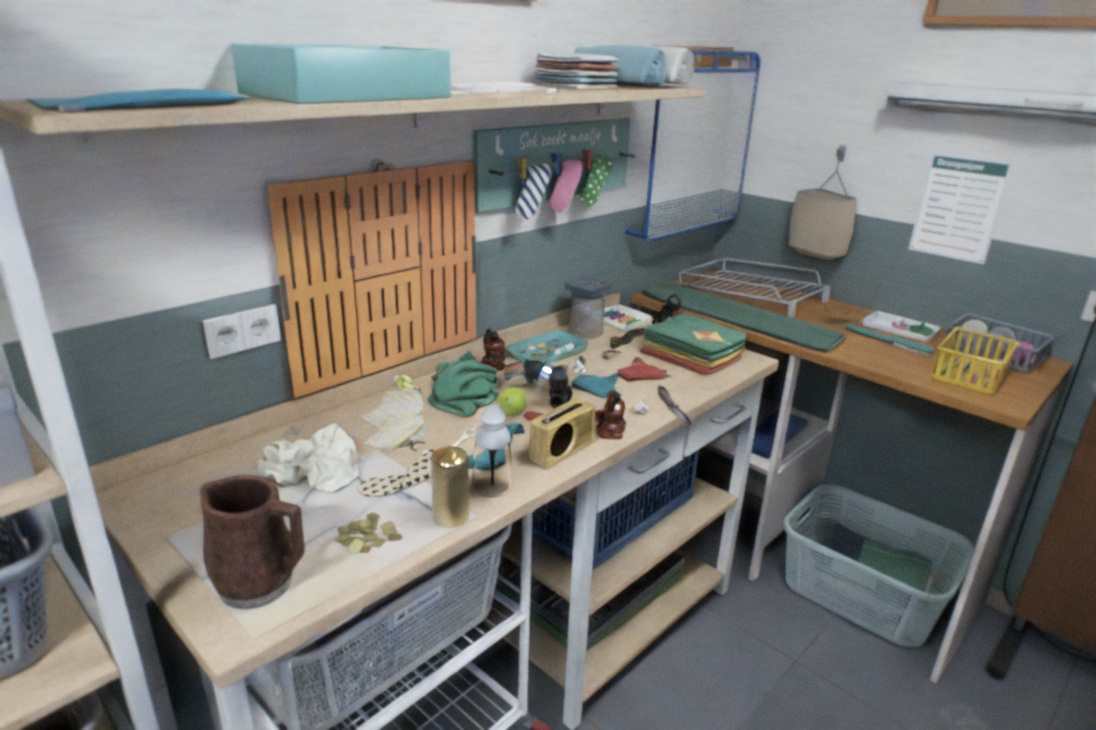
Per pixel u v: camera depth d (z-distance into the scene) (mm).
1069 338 2044
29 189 1165
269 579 1091
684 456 2089
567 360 2003
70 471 919
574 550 1689
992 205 2081
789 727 1953
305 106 1181
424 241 1739
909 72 2139
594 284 2110
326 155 1513
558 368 1720
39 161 1163
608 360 2012
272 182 1449
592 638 2006
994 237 2104
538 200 1876
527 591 1671
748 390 2039
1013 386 1896
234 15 1302
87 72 1172
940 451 2385
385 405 1719
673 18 2176
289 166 1463
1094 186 1910
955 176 2127
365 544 1258
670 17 2165
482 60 1723
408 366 1834
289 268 1509
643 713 1978
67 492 933
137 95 1041
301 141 1465
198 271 1399
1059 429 2125
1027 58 1934
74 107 975
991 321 2143
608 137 2106
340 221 1560
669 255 2564
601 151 2103
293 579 1172
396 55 1282
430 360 1882
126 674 1063
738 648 2201
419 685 1505
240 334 1489
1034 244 2040
